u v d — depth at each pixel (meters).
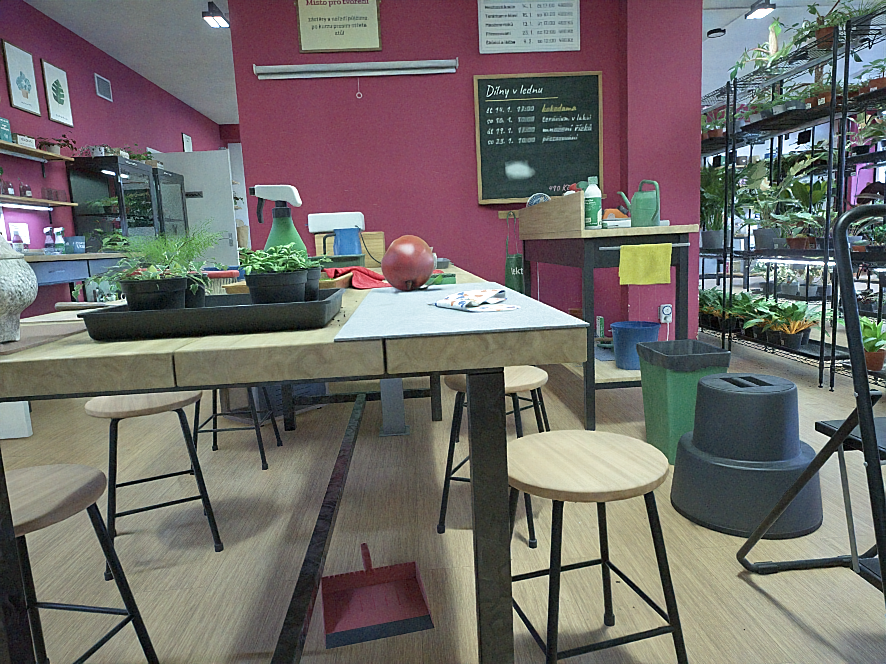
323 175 4.080
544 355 0.671
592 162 4.164
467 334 0.664
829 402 2.931
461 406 2.593
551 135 4.121
